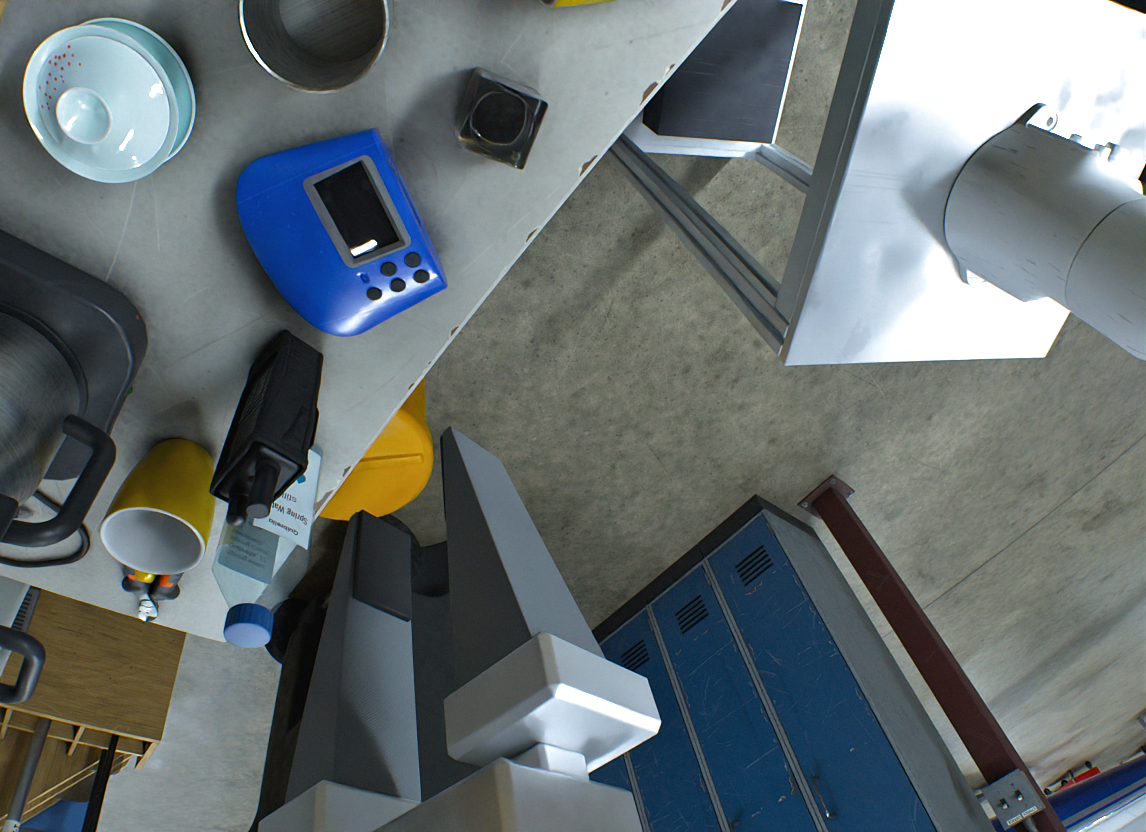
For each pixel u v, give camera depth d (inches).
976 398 87.72
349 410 22.92
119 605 26.58
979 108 19.60
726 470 84.69
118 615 60.94
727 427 79.55
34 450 15.15
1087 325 83.61
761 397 77.59
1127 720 311.96
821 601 75.61
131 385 19.00
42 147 14.99
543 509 81.50
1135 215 16.10
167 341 19.53
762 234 63.14
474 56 16.53
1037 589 139.85
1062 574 138.56
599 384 70.72
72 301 16.34
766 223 62.43
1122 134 21.36
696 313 67.56
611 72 17.59
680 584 92.10
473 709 3.84
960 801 60.83
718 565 88.34
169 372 20.22
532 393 69.44
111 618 60.16
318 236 17.32
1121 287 16.07
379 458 50.39
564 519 83.61
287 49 14.25
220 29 14.55
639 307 65.52
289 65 13.61
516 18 16.14
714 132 45.56
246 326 19.92
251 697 95.04
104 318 16.91
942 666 69.03
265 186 16.29
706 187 58.63
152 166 14.65
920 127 19.66
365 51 15.64
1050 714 232.70
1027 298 21.12
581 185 55.95
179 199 16.93
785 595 78.12
